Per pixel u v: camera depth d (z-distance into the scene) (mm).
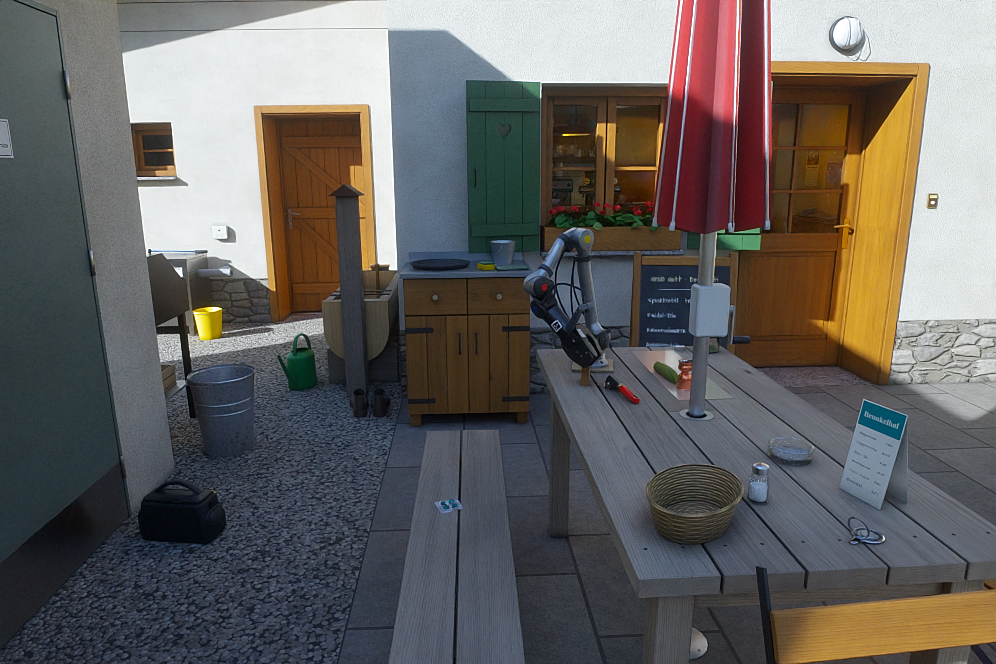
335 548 2538
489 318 3623
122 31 5871
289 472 3201
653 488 1276
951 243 4224
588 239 2129
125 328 2776
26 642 2008
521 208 3943
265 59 5983
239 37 5928
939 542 1177
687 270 3614
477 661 1316
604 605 2183
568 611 2155
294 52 5981
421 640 1378
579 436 1690
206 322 5796
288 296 6892
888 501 1337
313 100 6087
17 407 2074
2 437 2000
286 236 6809
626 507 1325
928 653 1247
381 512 2809
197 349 5533
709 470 1335
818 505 1319
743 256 4163
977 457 3267
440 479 2120
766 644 903
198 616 2139
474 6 3760
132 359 2831
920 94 3976
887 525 1239
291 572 2383
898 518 1264
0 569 1970
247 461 3328
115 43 2716
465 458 2277
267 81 6029
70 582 2318
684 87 1564
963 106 4020
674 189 1611
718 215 1599
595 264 4147
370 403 4173
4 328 2021
